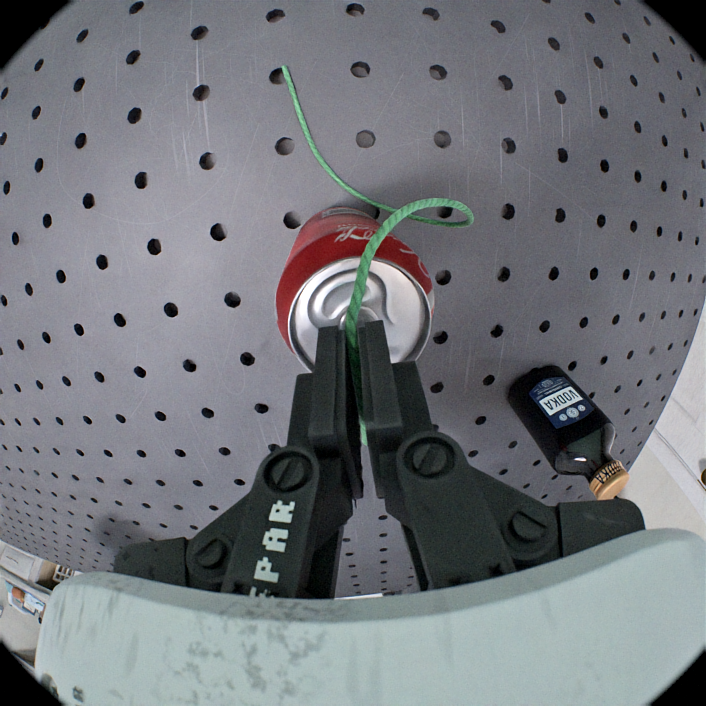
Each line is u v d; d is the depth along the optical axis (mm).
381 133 177
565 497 441
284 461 59
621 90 149
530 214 211
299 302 108
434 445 59
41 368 226
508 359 277
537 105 166
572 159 188
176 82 138
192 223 192
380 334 83
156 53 122
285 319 115
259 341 243
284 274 114
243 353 260
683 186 193
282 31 131
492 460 349
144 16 100
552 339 271
